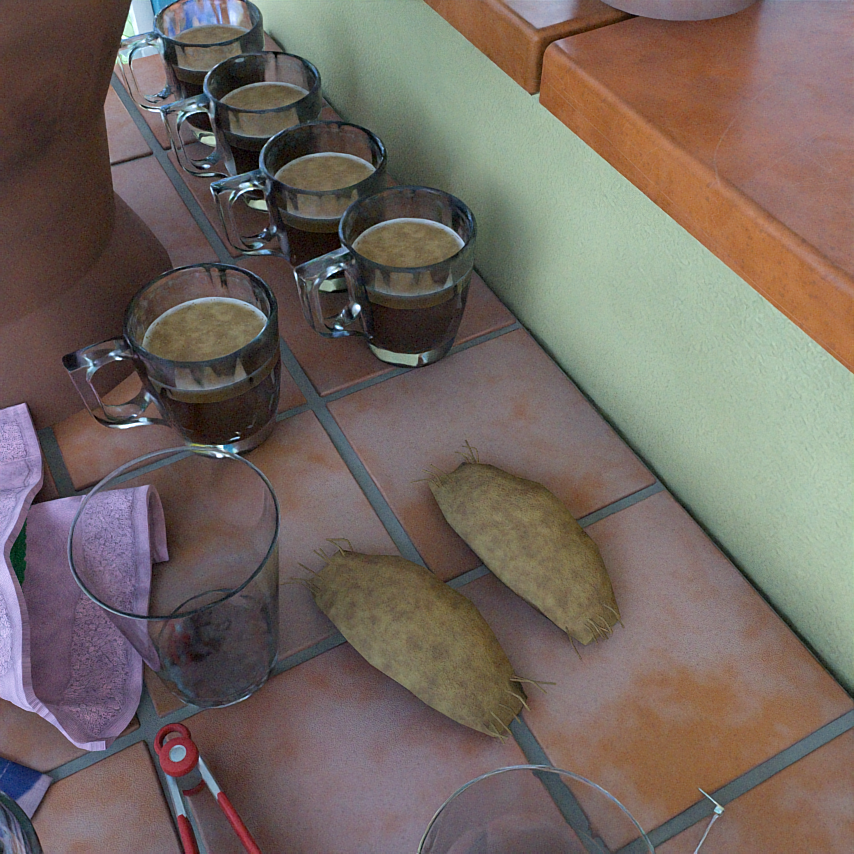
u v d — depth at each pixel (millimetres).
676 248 450
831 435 403
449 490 513
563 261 549
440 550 501
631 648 464
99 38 439
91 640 462
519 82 481
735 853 403
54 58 412
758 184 376
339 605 455
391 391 576
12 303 518
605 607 468
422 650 434
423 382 581
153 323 516
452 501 503
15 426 539
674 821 414
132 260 593
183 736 418
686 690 450
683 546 502
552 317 586
